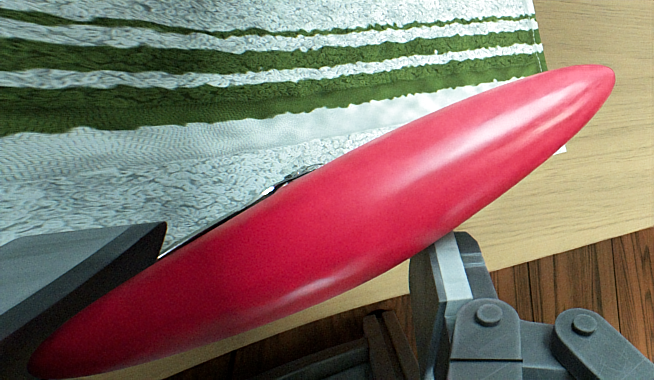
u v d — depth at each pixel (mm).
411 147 89
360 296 241
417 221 87
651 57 373
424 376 90
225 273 74
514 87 107
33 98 197
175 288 74
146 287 74
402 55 256
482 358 75
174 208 206
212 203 210
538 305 845
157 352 75
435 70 266
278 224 77
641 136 363
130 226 88
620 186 348
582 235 326
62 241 85
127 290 75
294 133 224
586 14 337
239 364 608
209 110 210
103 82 201
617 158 348
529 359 84
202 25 212
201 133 209
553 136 108
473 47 281
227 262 74
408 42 258
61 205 197
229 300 74
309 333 638
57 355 74
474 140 94
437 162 89
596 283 924
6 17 197
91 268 80
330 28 235
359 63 242
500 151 97
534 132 103
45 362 74
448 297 87
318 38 232
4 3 198
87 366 74
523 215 299
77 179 198
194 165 208
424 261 101
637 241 993
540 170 308
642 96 366
